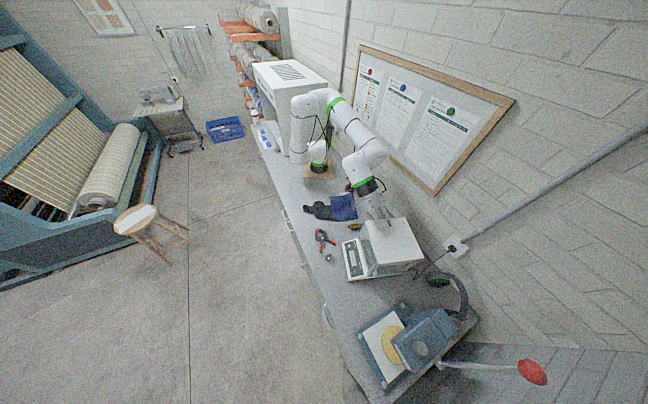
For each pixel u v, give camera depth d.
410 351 0.520
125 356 1.288
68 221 1.412
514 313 0.658
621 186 0.366
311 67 1.500
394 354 0.630
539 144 0.459
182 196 2.323
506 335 0.714
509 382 0.558
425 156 0.783
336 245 1.019
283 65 1.463
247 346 1.365
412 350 0.521
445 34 0.567
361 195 0.741
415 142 0.806
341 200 1.234
